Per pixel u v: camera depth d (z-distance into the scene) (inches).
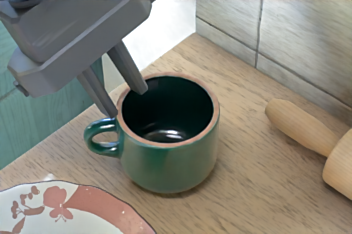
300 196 22.50
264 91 26.36
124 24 20.28
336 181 21.54
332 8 22.86
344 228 21.37
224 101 26.08
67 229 20.97
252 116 25.41
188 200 22.67
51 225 21.03
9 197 20.87
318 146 22.57
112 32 20.14
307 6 23.70
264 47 26.49
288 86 26.53
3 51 34.95
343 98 24.52
